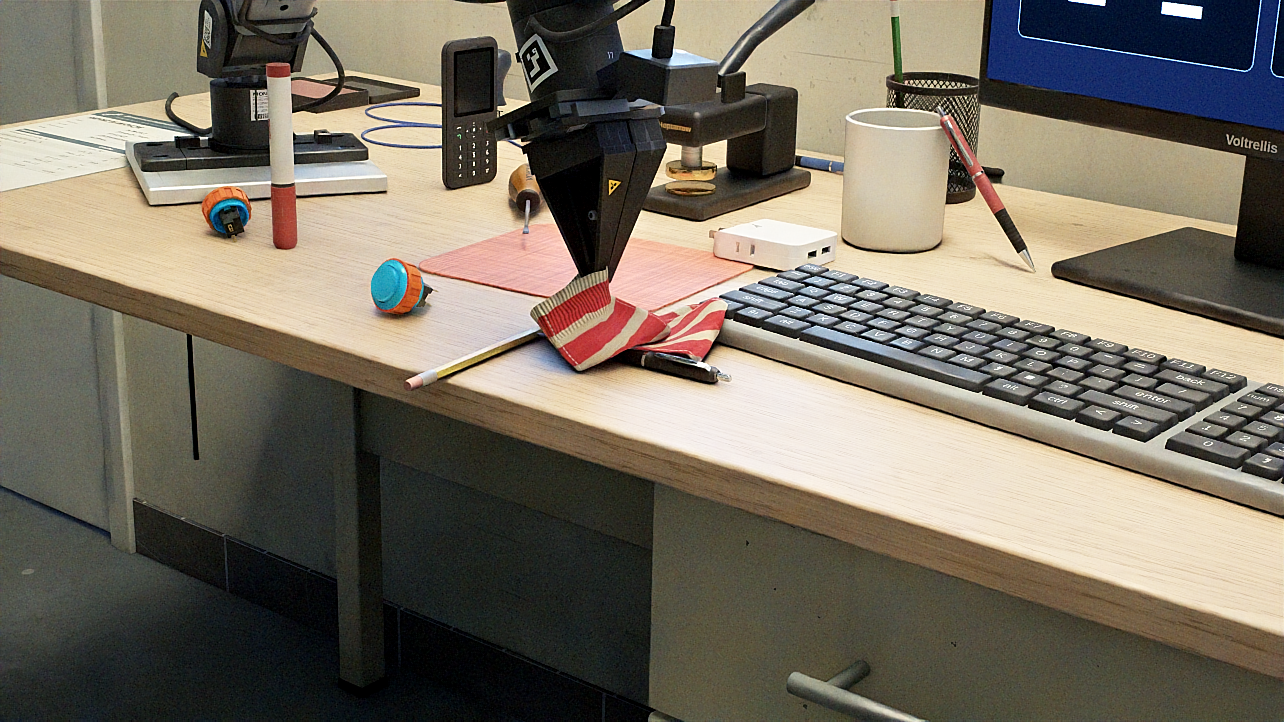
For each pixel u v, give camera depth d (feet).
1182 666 2.823
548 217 4.805
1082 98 4.461
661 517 3.420
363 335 3.818
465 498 7.130
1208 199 4.999
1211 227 4.867
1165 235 4.614
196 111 6.048
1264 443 3.152
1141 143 5.080
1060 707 2.977
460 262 4.343
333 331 3.839
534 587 7.007
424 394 3.622
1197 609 2.695
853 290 3.939
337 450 7.078
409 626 7.486
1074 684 2.950
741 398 3.502
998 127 5.340
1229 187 4.955
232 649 7.714
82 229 4.580
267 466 7.857
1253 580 2.778
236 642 7.775
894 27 4.970
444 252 4.452
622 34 6.116
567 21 3.541
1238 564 2.832
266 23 4.819
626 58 3.430
